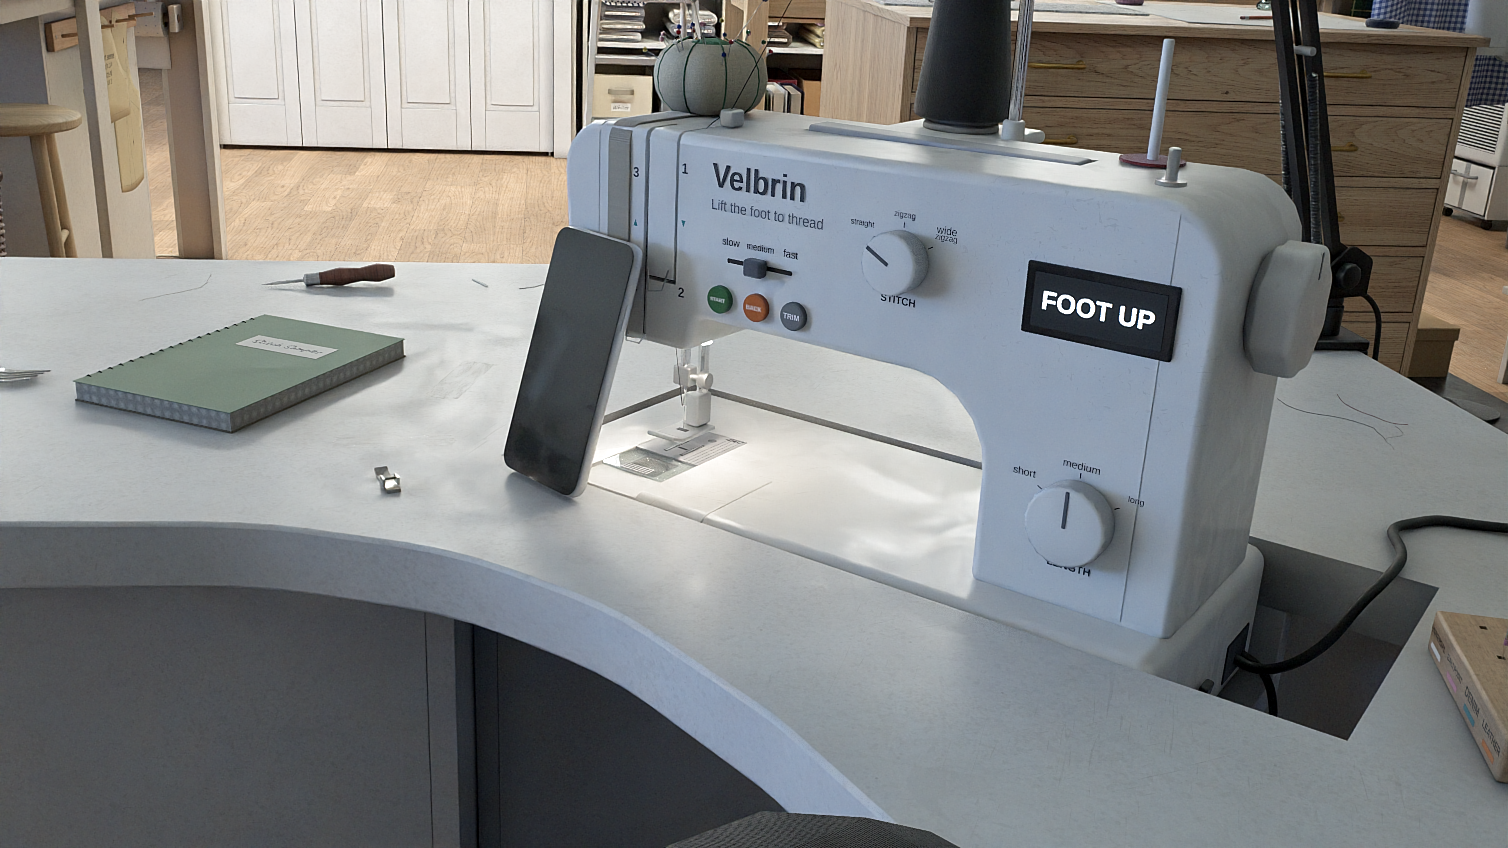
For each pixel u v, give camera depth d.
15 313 1.140
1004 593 0.747
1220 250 0.642
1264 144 2.708
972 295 0.718
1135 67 2.625
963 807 0.566
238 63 5.958
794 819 0.287
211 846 0.939
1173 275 0.655
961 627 0.709
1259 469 0.772
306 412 0.956
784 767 0.620
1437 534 0.847
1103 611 0.720
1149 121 2.663
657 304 0.840
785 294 0.785
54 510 0.792
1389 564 0.803
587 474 0.831
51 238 2.868
